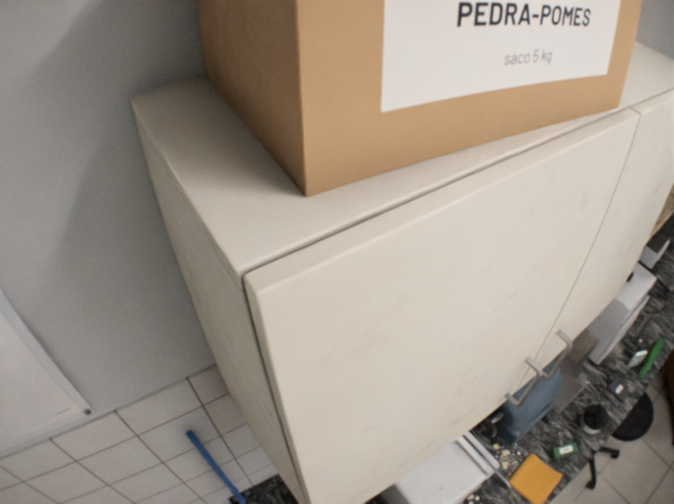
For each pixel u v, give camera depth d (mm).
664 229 2986
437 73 256
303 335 257
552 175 331
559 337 748
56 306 497
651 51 648
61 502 709
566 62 308
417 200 269
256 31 248
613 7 294
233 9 274
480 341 455
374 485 606
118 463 745
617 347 1564
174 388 714
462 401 573
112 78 393
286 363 265
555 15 270
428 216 260
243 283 233
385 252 256
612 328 1379
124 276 542
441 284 320
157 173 390
